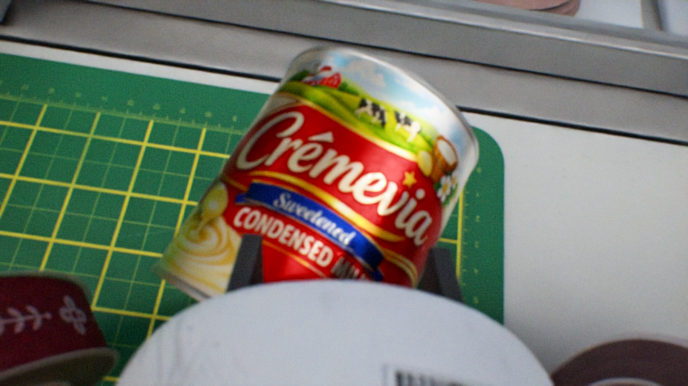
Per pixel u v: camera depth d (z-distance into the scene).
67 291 0.136
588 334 0.203
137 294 0.191
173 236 0.201
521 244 0.215
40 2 0.241
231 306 0.067
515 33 0.221
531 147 0.234
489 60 0.242
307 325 0.061
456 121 0.146
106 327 0.186
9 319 0.113
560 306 0.207
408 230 0.136
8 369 0.105
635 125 0.244
